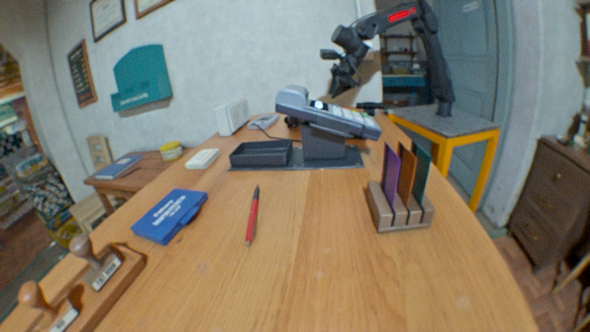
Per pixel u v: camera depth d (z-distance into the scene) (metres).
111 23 0.928
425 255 0.167
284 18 0.775
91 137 1.366
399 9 0.467
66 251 1.300
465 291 0.113
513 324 0.060
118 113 1.230
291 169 0.394
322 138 0.387
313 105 0.366
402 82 2.924
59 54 1.158
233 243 0.241
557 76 0.407
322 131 0.382
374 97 0.829
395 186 0.198
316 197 0.304
